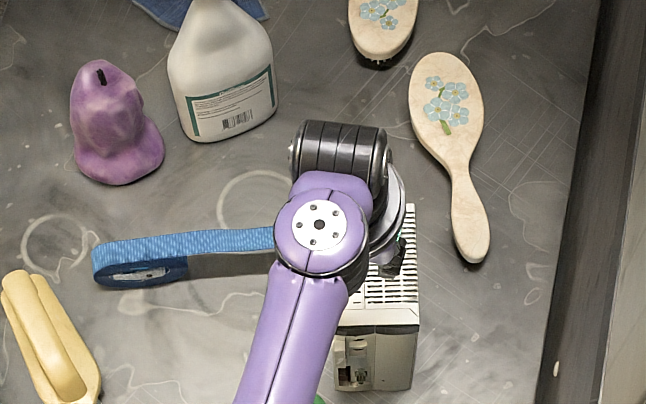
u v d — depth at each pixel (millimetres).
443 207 1113
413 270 948
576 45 1163
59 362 1003
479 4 1191
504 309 1070
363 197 565
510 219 1102
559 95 1145
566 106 1140
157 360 1083
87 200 1151
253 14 1207
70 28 1227
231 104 1105
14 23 1236
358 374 1008
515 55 1166
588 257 937
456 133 1099
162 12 1219
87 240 1135
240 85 1083
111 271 1071
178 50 1044
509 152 1127
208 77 1058
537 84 1151
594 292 851
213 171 1150
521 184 1114
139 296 1108
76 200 1152
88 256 1129
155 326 1096
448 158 1091
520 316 1066
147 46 1210
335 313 558
